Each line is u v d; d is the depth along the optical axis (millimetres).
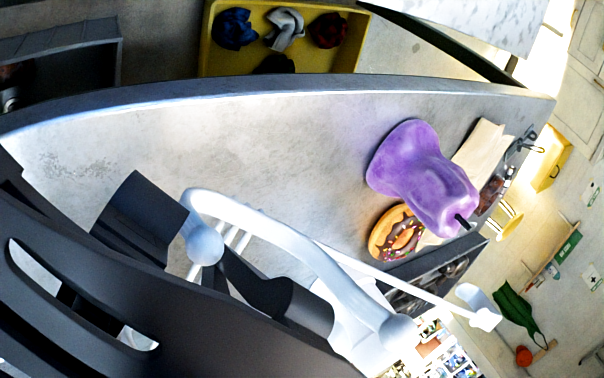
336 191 403
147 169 256
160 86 242
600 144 1505
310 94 289
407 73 1650
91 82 744
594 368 1983
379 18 1340
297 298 107
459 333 3047
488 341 2939
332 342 486
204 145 270
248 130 283
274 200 358
